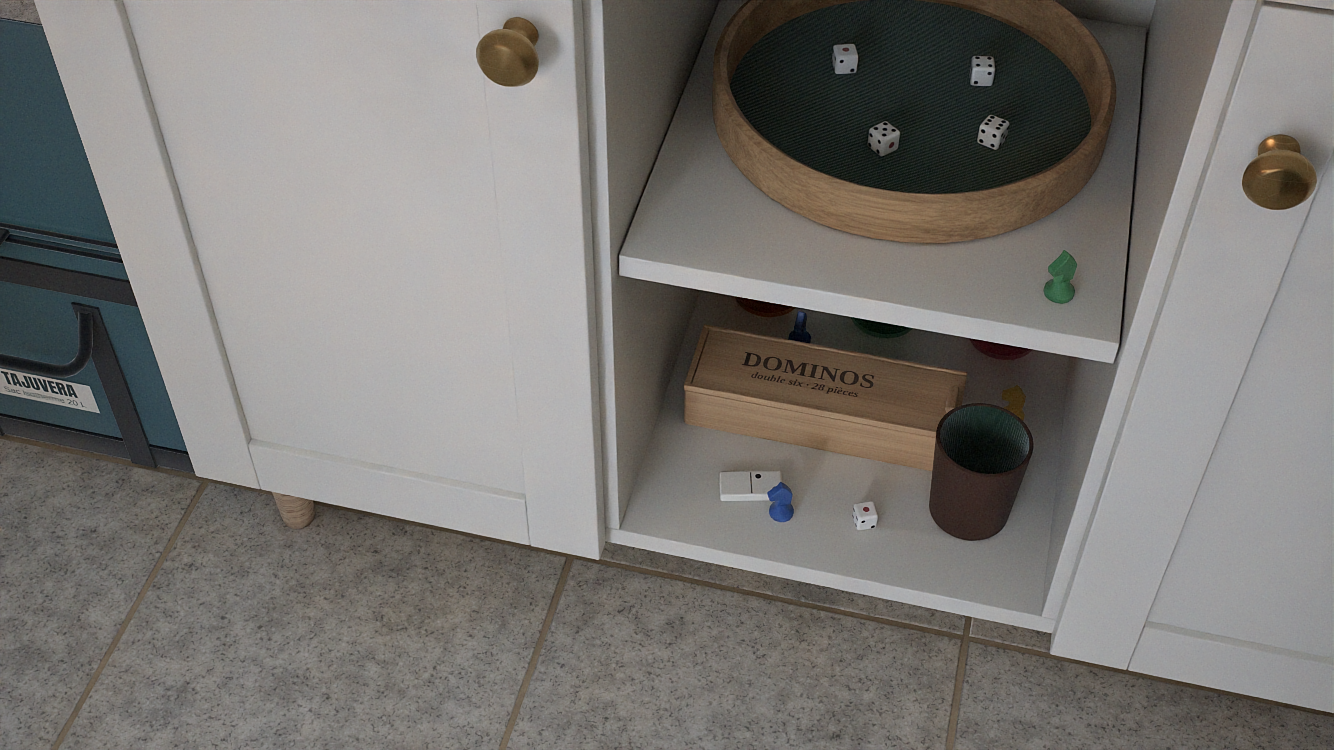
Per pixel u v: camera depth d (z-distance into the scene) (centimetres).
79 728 125.5
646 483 124.4
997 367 132.7
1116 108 112.0
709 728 125.6
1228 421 95.8
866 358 127.1
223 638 131.1
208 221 105.4
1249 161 81.3
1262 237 84.6
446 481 119.6
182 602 133.4
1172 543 103.9
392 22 89.4
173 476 142.4
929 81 112.6
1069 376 130.7
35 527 138.5
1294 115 78.8
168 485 141.7
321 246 104.4
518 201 96.1
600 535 119.9
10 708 126.6
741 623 132.2
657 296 119.0
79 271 125.0
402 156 96.7
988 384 131.4
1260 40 76.3
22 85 134.1
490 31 84.6
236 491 141.2
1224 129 80.3
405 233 101.6
